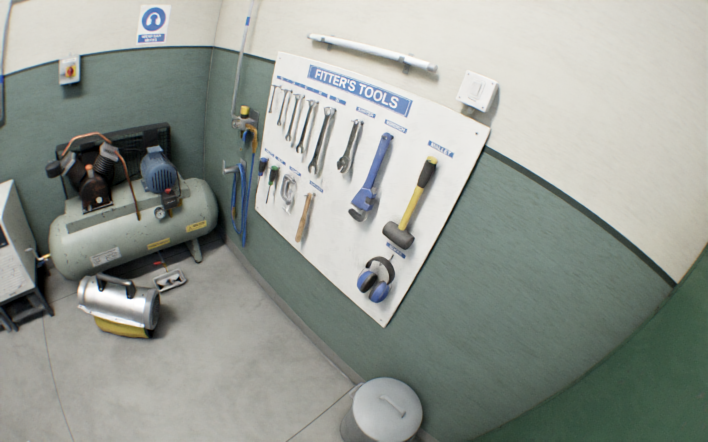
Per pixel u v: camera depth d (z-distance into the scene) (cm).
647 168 43.8
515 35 55.6
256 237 174.4
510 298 79.1
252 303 179.1
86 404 82.3
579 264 62.3
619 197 51.0
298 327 173.6
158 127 146.4
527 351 78.6
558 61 51.1
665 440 17.2
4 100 57.1
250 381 135.6
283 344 161.6
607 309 58.2
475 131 70.8
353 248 115.6
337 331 145.8
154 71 132.7
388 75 84.1
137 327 122.5
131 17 98.5
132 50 112.7
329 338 153.5
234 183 165.7
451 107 74.8
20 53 52.3
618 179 50.1
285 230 145.2
